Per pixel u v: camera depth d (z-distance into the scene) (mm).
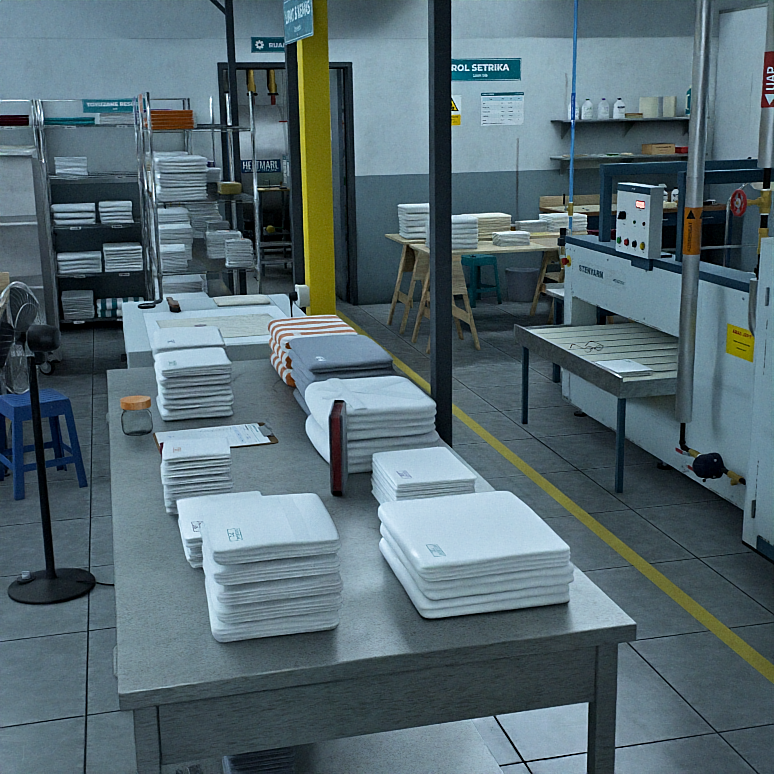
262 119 14179
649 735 3326
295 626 1982
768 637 3921
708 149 11157
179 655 1925
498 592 2064
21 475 5430
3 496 5494
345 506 2630
